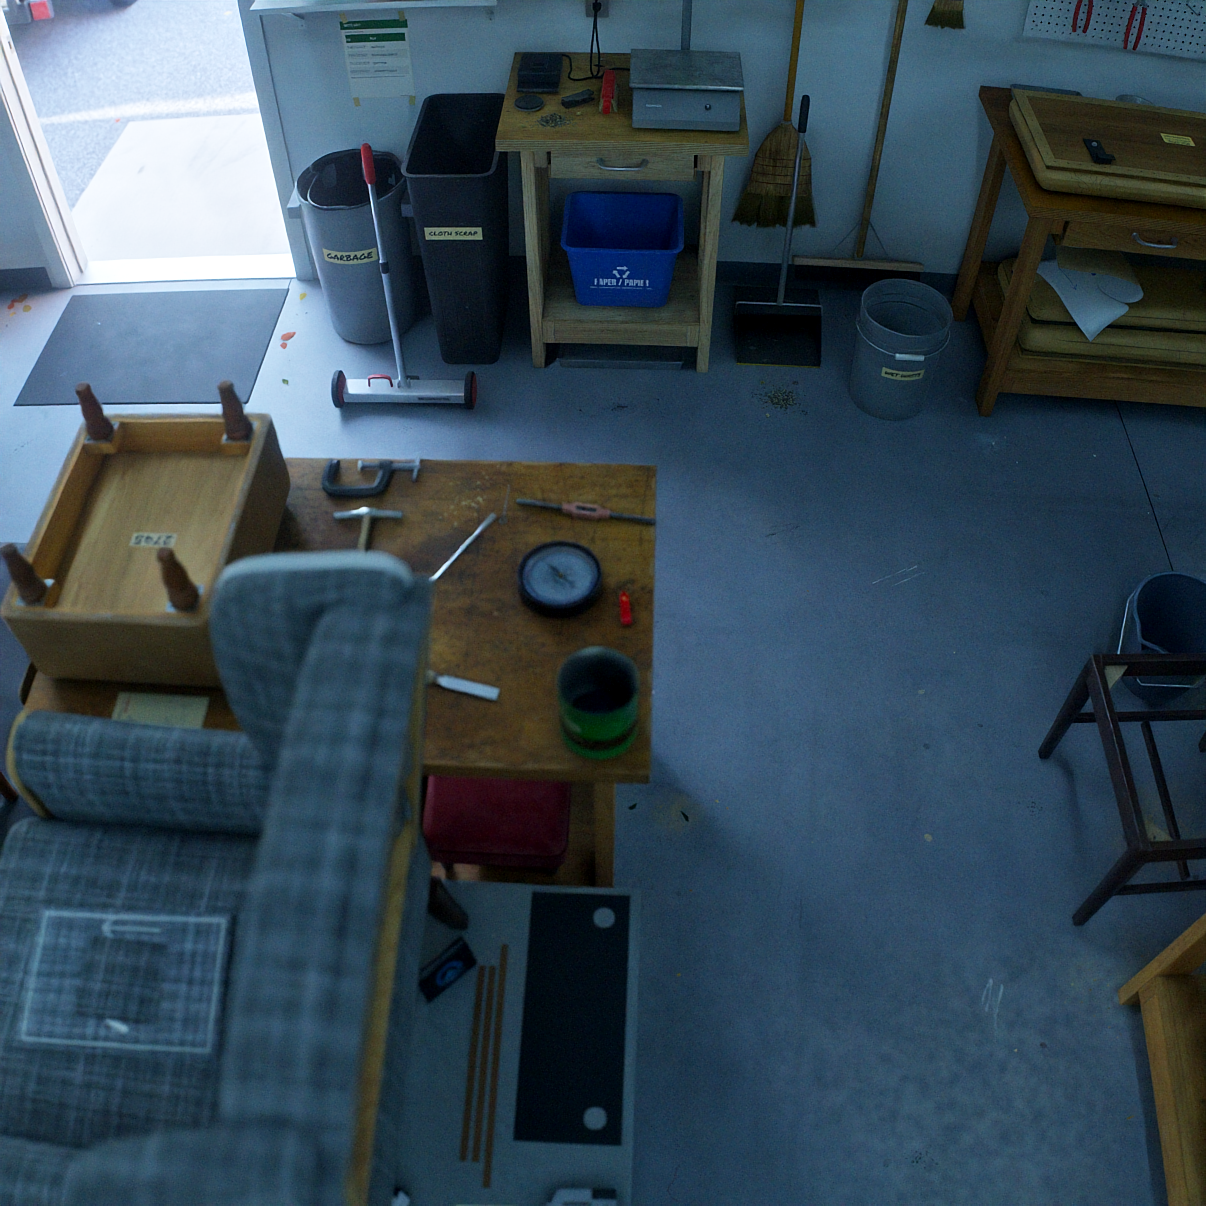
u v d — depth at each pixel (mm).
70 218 4027
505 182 3579
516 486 2272
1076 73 3261
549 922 2145
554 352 3811
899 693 2983
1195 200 2884
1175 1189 2040
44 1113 1466
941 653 3059
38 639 1857
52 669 1933
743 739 2905
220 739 1695
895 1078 2368
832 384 3712
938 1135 2286
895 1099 2339
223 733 1712
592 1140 1892
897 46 3157
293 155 3668
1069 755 2858
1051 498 3406
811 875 2674
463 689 1975
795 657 3057
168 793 1682
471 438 3566
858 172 3634
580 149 3030
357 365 3786
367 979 1011
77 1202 927
